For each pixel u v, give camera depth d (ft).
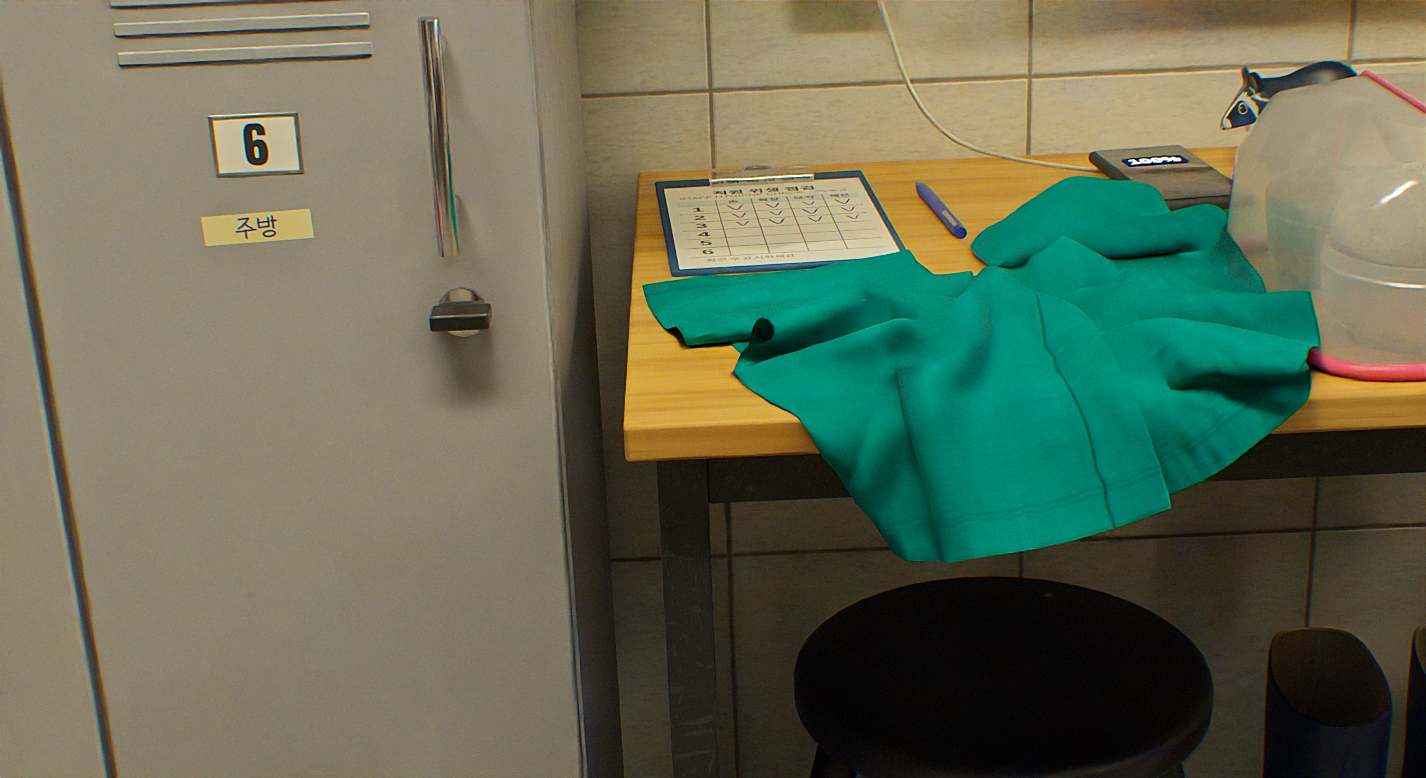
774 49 5.111
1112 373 3.531
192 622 4.029
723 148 5.201
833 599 5.673
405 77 3.641
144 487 3.922
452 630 4.044
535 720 4.121
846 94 5.155
